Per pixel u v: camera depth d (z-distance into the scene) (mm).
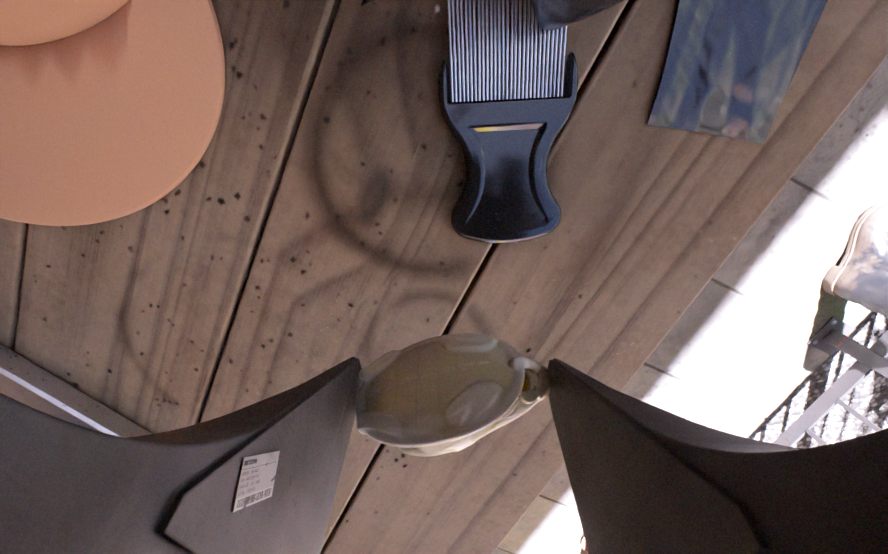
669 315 198
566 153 172
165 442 56
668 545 68
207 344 210
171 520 52
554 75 157
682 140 169
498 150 165
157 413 227
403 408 122
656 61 159
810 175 1022
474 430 114
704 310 1162
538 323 202
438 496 245
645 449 74
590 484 103
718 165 173
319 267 194
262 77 164
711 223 182
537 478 238
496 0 149
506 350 131
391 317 203
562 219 182
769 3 149
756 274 1120
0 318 208
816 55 157
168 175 174
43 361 217
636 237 185
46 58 150
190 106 163
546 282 194
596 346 206
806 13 150
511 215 174
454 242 188
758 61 156
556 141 172
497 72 162
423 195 180
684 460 64
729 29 152
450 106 159
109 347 212
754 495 50
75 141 164
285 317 204
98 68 153
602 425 94
